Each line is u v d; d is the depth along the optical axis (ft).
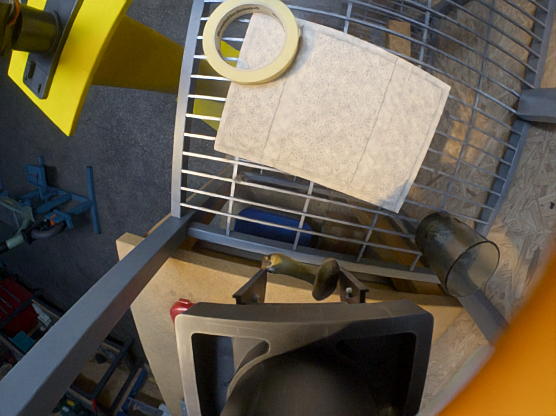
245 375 0.219
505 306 0.661
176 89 1.763
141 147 3.896
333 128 0.797
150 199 4.292
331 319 0.234
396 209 0.879
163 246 0.829
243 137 0.852
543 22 0.446
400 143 0.778
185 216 1.071
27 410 0.210
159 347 1.332
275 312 0.270
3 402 0.190
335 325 0.226
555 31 0.430
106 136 3.892
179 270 0.998
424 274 1.002
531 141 0.644
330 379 0.175
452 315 0.929
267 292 0.977
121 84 1.154
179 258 0.991
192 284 1.021
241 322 0.244
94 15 0.599
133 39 0.946
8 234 5.984
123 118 3.715
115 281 0.596
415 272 1.006
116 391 5.805
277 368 0.201
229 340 0.286
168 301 1.101
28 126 4.026
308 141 0.828
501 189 0.781
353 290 0.370
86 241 5.092
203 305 0.296
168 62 1.354
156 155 3.921
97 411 4.089
